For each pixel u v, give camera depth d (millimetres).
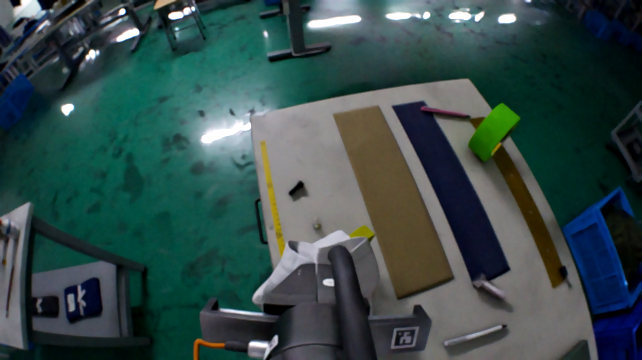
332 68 1761
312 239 439
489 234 431
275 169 503
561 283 375
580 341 309
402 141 529
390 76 1718
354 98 587
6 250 398
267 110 1585
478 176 489
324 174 496
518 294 377
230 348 128
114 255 909
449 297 386
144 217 1265
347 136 534
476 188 476
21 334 296
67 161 1480
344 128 544
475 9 2346
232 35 2041
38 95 2057
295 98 1626
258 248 1192
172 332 997
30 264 441
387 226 445
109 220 1255
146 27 2306
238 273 1137
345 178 491
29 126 1774
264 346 129
